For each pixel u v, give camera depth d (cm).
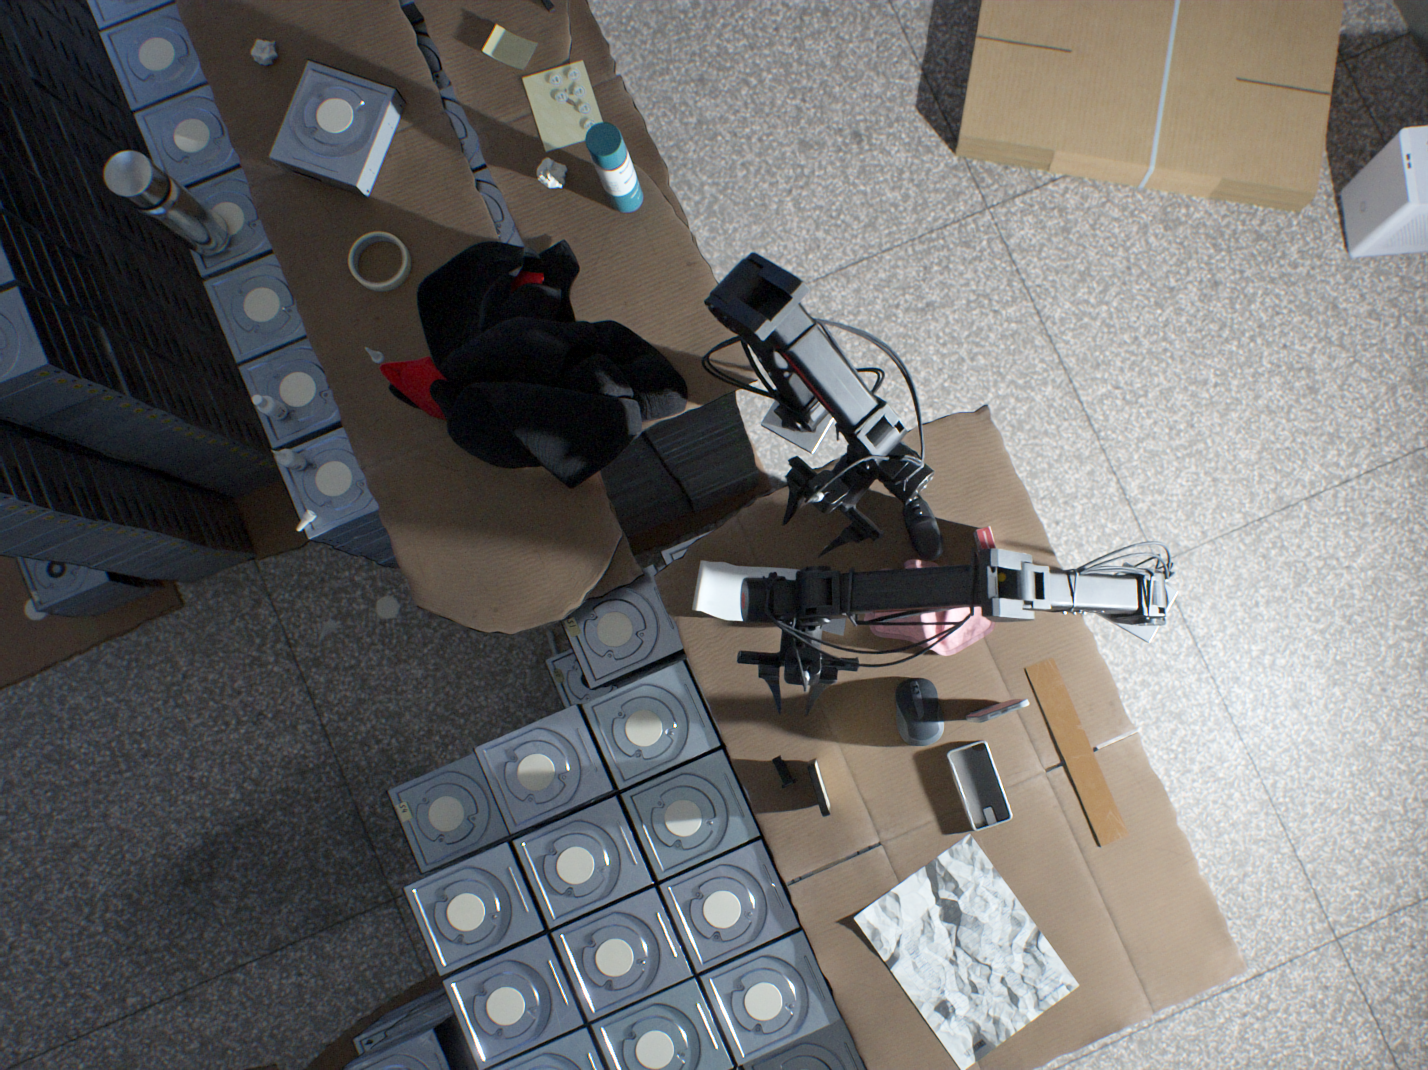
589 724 166.4
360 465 168.1
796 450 269.5
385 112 168.6
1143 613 152.9
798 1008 163.7
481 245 166.5
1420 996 261.0
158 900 257.4
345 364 169.5
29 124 207.2
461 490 168.0
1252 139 267.8
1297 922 262.0
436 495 167.9
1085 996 163.7
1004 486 170.3
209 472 244.7
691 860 165.0
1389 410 273.2
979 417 171.2
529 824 165.0
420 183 172.1
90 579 242.1
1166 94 268.4
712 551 168.6
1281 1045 259.4
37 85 218.1
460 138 174.1
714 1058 162.6
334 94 168.7
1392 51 281.4
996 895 164.9
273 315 170.9
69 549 213.0
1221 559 269.2
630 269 171.5
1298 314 274.9
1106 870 165.5
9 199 188.4
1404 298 275.8
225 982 256.1
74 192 213.0
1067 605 144.7
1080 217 276.0
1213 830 263.5
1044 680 167.7
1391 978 261.2
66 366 183.6
